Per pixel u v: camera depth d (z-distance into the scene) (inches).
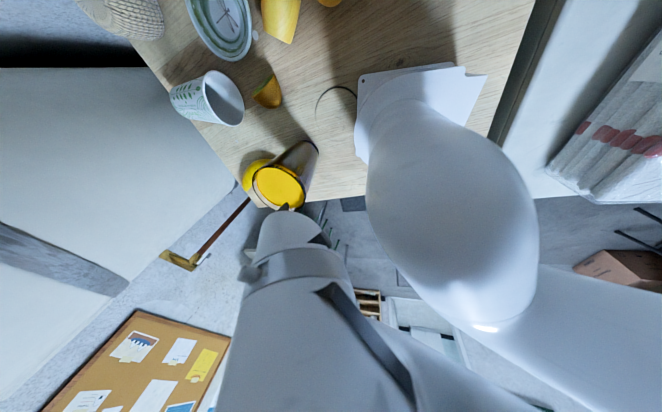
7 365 9.19
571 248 52.53
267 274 3.39
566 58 7.74
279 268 3.39
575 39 7.32
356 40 8.36
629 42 7.07
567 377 3.37
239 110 12.00
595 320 3.38
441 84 6.77
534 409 2.41
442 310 4.46
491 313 3.59
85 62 17.04
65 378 19.66
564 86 8.36
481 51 7.69
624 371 2.96
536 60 8.20
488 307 3.42
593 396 3.14
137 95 14.57
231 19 8.62
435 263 2.76
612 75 7.78
